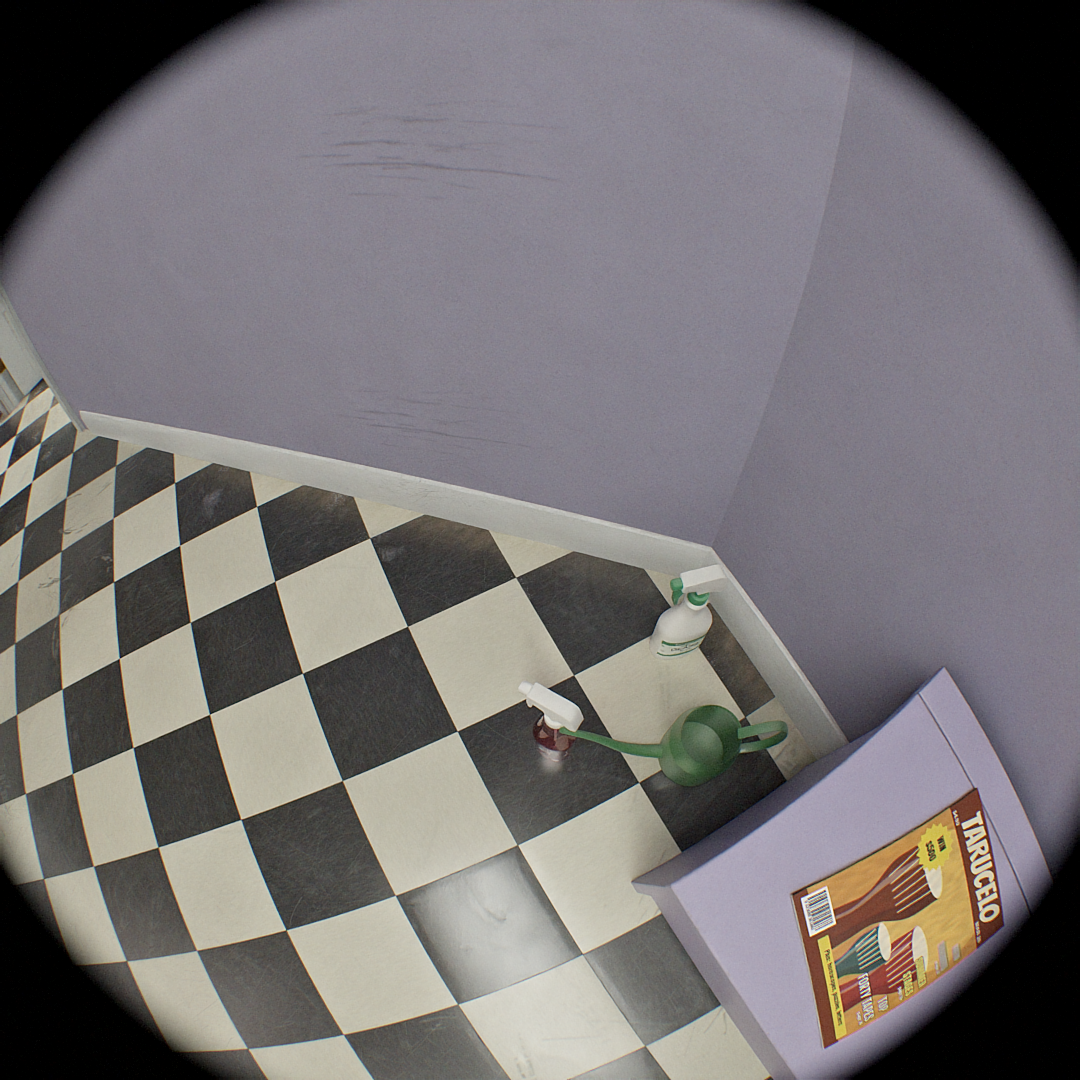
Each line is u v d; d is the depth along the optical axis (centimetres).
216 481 132.3
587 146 49.8
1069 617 35.5
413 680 103.6
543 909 80.4
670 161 48.5
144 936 70.3
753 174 46.3
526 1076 61.4
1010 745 46.6
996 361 35.9
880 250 42.7
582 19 35.4
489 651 106.6
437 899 81.5
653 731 97.2
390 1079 59.8
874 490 60.2
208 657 105.9
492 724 98.9
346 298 79.2
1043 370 30.8
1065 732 37.1
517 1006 70.1
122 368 112.4
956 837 41.5
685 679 102.2
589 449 93.3
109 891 74.5
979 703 51.5
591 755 95.3
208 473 134.1
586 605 111.2
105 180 60.4
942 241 34.9
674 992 70.1
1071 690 36.0
